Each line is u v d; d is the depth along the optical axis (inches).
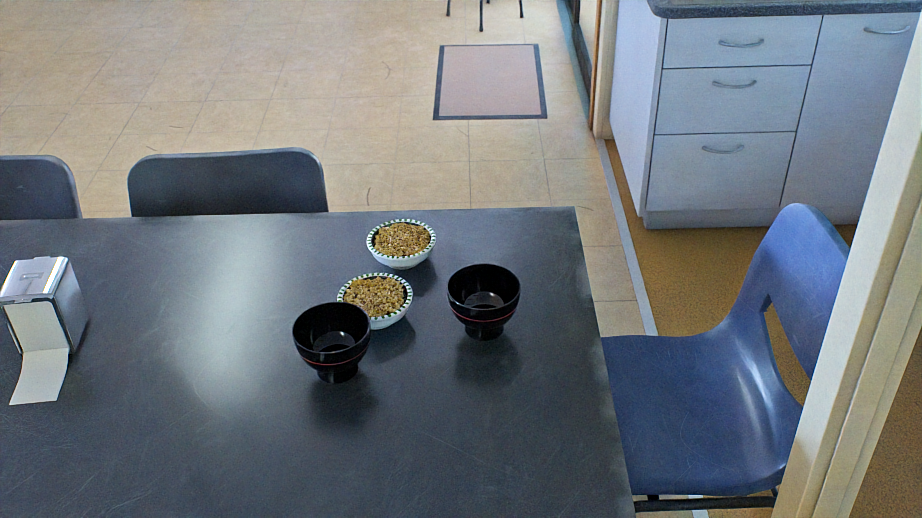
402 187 134.44
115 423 57.55
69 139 149.08
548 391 58.92
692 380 75.94
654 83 108.34
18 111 157.83
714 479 66.66
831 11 102.14
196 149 145.31
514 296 63.24
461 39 178.64
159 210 79.85
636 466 67.62
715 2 102.74
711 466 67.99
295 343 57.76
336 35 181.81
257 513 51.61
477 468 53.87
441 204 130.43
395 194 132.91
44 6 199.03
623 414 72.31
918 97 41.10
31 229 75.75
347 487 52.96
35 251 73.14
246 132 149.55
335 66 169.78
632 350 78.02
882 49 105.93
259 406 58.46
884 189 44.68
